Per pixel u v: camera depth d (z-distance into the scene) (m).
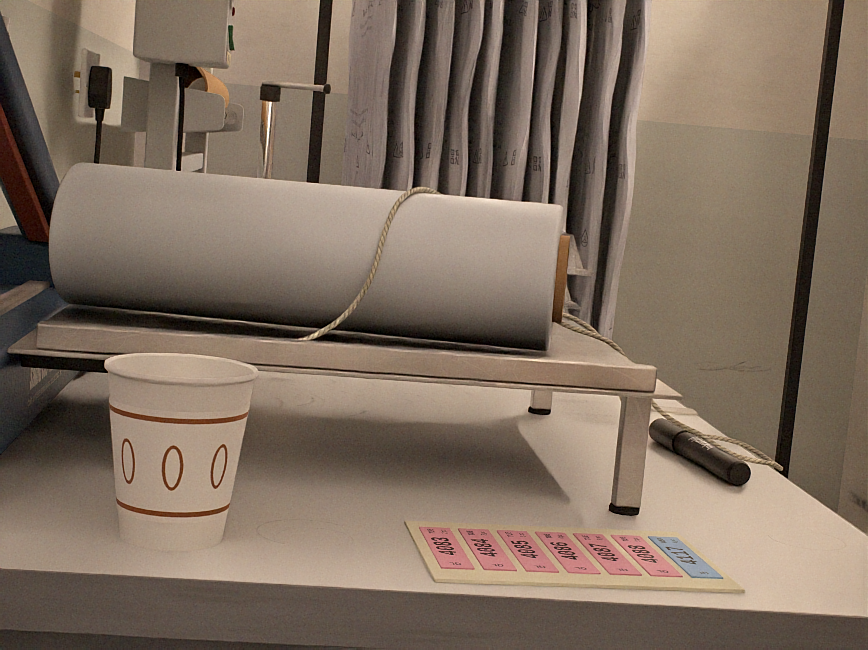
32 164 0.957
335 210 0.902
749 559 0.748
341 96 3.908
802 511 0.867
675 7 3.956
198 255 0.903
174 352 0.781
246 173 3.913
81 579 0.632
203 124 2.072
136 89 2.057
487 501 0.824
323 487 0.824
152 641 0.672
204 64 1.923
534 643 0.654
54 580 0.631
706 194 4.032
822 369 4.129
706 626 0.660
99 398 1.029
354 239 0.893
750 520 0.833
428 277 0.888
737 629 0.662
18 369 0.813
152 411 0.659
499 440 1.002
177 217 0.906
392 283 0.891
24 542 0.669
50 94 1.791
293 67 3.887
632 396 0.803
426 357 0.793
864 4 4.001
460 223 0.893
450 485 0.856
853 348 4.129
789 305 4.095
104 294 0.928
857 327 4.121
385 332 0.923
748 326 4.093
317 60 3.404
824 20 3.997
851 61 4.019
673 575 0.696
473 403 1.140
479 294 0.886
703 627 0.660
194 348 0.781
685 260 4.052
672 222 4.034
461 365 0.795
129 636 0.671
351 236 0.893
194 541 0.678
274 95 2.385
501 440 1.003
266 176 2.404
